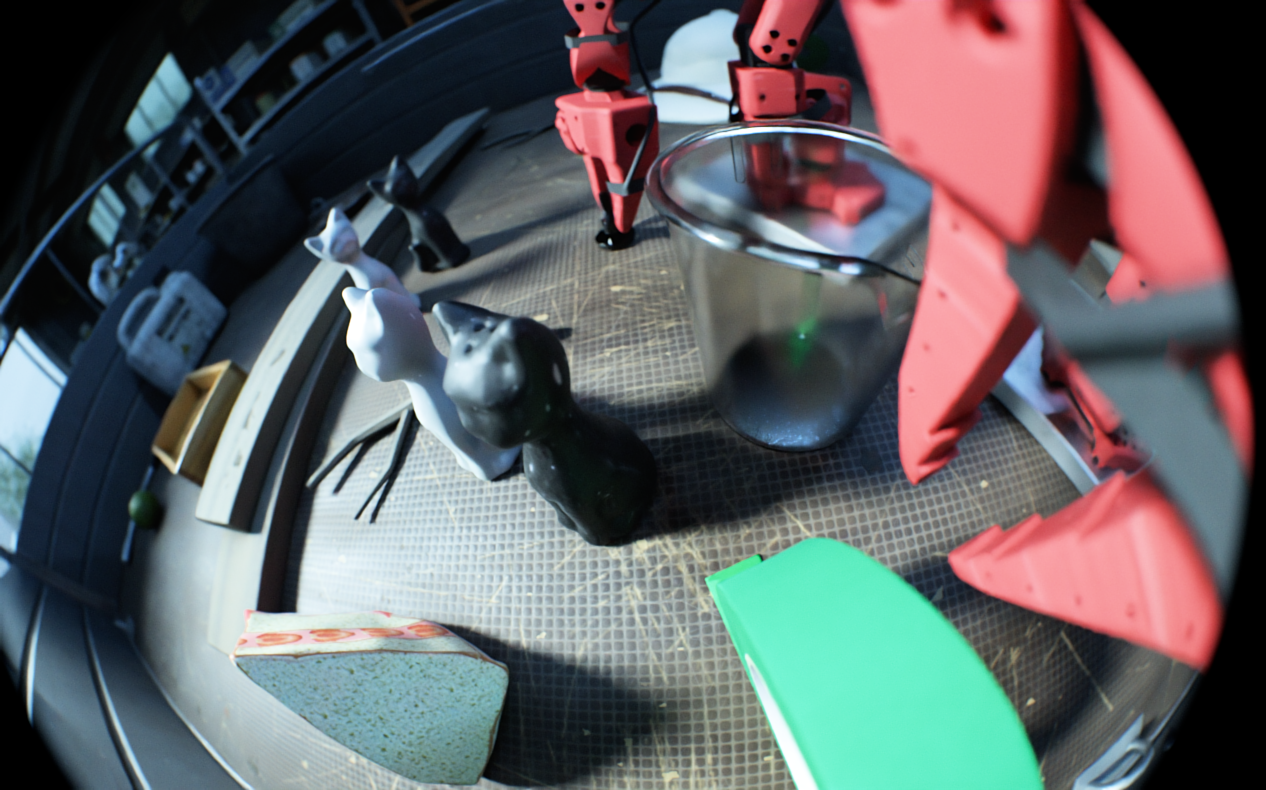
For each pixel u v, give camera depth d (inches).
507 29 20.63
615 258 10.25
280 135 23.80
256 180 20.83
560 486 4.79
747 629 2.08
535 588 6.38
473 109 27.50
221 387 12.03
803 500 5.92
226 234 21.51
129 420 16.96
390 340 4.67
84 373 11.42
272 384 9.73
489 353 3.18
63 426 9.06
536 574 6.51
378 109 25.24
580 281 10.11
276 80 44.79
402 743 3.82
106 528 12.96
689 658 5.22
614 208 10.23
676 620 5.56
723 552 5.89
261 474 8.73
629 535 6.45
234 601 7.01
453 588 6.74
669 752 4.53
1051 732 2.10
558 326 9.41
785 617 2.01
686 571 5.91
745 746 4.30
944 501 5.09
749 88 5.72
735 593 2.59
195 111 38.15
